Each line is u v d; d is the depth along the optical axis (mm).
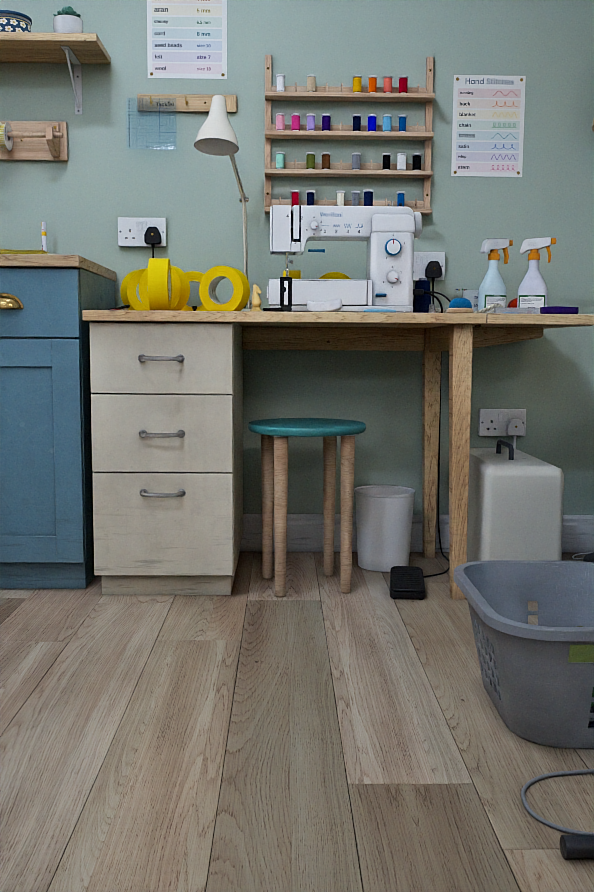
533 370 2711
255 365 2695
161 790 1266
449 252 2666
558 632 1325
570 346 2704
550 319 2126
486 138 2628
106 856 1101
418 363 2702
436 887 1043
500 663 1441
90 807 1218
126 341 2136
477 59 2603
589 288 2685
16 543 2243
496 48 2600
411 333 2602
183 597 2238
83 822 1180
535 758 1373
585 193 2652
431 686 1664
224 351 2143
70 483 2228
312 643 1898
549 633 1326
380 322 2121
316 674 1718
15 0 2563
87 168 2620
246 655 1821
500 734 1457
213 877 1060
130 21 2575
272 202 2625
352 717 1520
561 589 1741
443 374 2707
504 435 2707
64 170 2620
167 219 2641
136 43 2582
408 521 2513
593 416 2730
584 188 2651
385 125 2571
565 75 2612
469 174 2639
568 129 2630
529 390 2717
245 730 1466
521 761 1362
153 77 2592
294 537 2742
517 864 1090
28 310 2177
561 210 2657
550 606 1738
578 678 1366
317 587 2340
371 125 2569
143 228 2617
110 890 1033
